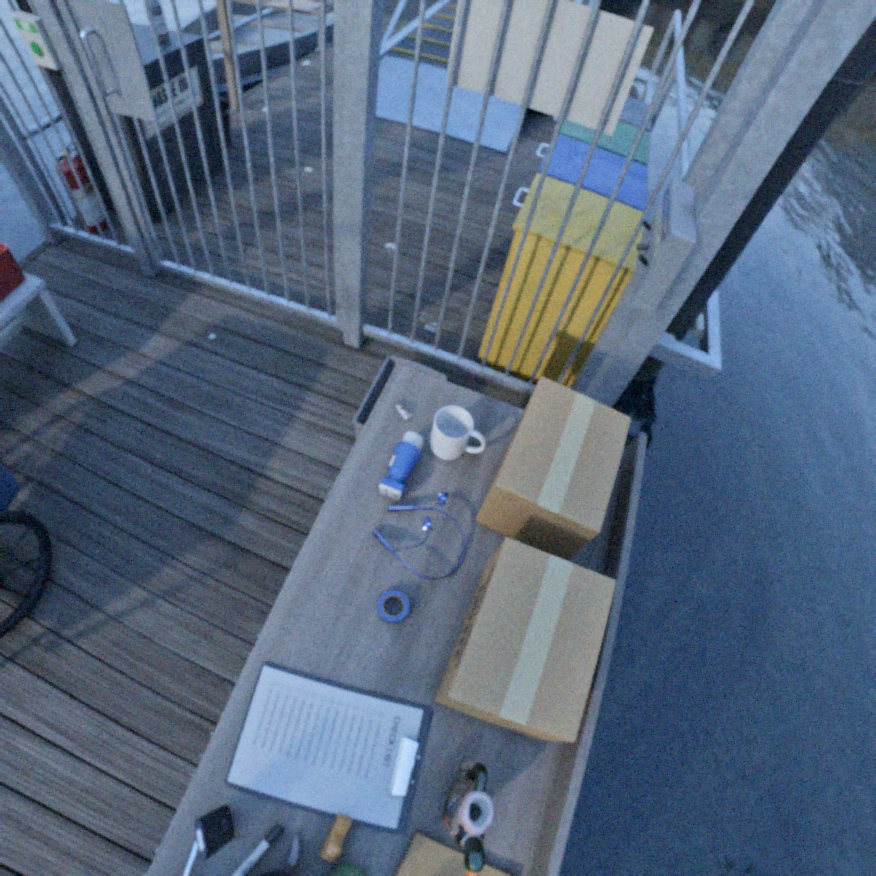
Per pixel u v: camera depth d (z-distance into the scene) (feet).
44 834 3.928
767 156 2.720
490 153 11.474
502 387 7.657
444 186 10.369
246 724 2.545
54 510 5.619
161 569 5.512
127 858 3.938
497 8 3.587
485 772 2.256
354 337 7.478
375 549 3.241
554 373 7.306
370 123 4.765
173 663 4.985
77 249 8.083
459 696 2.300
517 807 2.510
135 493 5.946
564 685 2.385
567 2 3.391
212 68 4.679
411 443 3.499
